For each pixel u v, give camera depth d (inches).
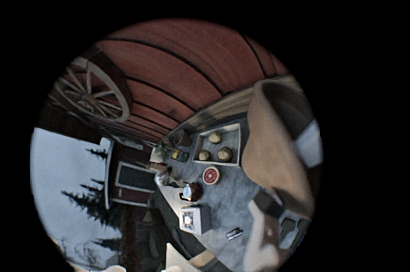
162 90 9.14
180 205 15.89
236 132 8.74
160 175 19.25
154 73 5.47
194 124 15.39
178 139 20.67
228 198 7.80
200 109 12.00
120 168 110.80
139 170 128.09
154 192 145.58
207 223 8.09
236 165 6.85
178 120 18.17
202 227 7.37
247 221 4.53
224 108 8.05
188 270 4.90
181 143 17.77
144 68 4.48
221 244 5.35
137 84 7.34
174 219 63.69
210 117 11.35
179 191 18.00
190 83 6.59
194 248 31.97
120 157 109.37
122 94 7.30
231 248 4.05
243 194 6.28
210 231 7.72
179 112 13.97
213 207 9.19
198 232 7.11
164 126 23.49
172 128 22.36
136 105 13.36
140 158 125.19
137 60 3.01
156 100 11.40
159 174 19.52
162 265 21.99
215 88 6.15
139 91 9.03
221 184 9.43
